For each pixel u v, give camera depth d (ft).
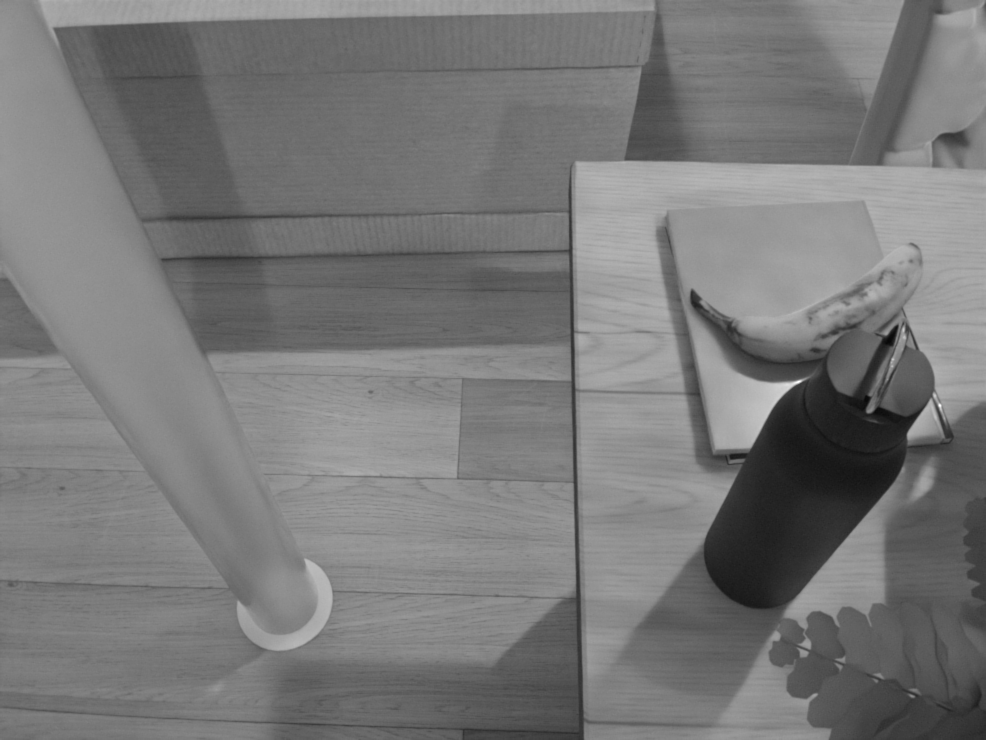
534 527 4.921
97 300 2.278
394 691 4.504
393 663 4.572
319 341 5.540
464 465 5.110
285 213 5.573
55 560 4.861
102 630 4.671
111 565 4.845
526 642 4.616
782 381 2.371
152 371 2.585
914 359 1.475
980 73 3.591
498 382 5.379
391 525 4.936
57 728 4.427
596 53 4.578
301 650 4.610
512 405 5.299
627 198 2.769
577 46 4.540
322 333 5.569
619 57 4.601
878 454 1.517
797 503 1.657
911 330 2.481
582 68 4.705
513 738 4.389
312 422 5.260
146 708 4.476
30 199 1.963
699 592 2.156
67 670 4.570
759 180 2.798
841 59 6.730
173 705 4.482
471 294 5.705
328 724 4.434
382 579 4.787
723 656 2.081
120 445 5.201
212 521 3.401
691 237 2.613
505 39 4.497
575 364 2.482
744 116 6.445
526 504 4.988
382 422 5.254
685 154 6.271
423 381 5.389
